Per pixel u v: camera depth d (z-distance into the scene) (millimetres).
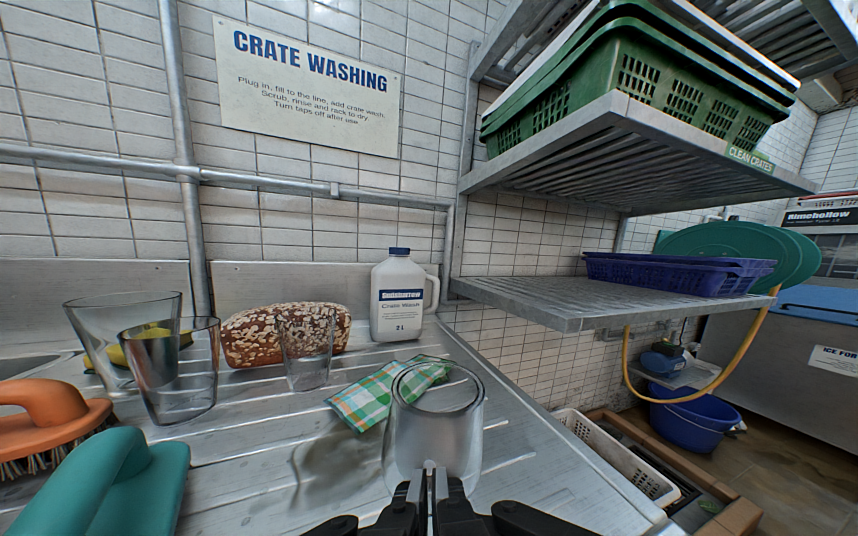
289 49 459
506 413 291
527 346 887
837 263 1125
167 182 439
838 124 1330
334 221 556
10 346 388
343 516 75
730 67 368
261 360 359
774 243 735
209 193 464
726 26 501
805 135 1374
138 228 437
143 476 162
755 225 770
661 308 407
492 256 742
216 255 488
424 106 576
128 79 396
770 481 892
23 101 362
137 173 422
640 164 454
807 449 1055
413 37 536
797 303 1082
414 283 469
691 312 443
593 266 790
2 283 378
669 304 449
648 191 652
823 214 1149
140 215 435
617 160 452
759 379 1133
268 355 361
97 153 400
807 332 1016
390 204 595
